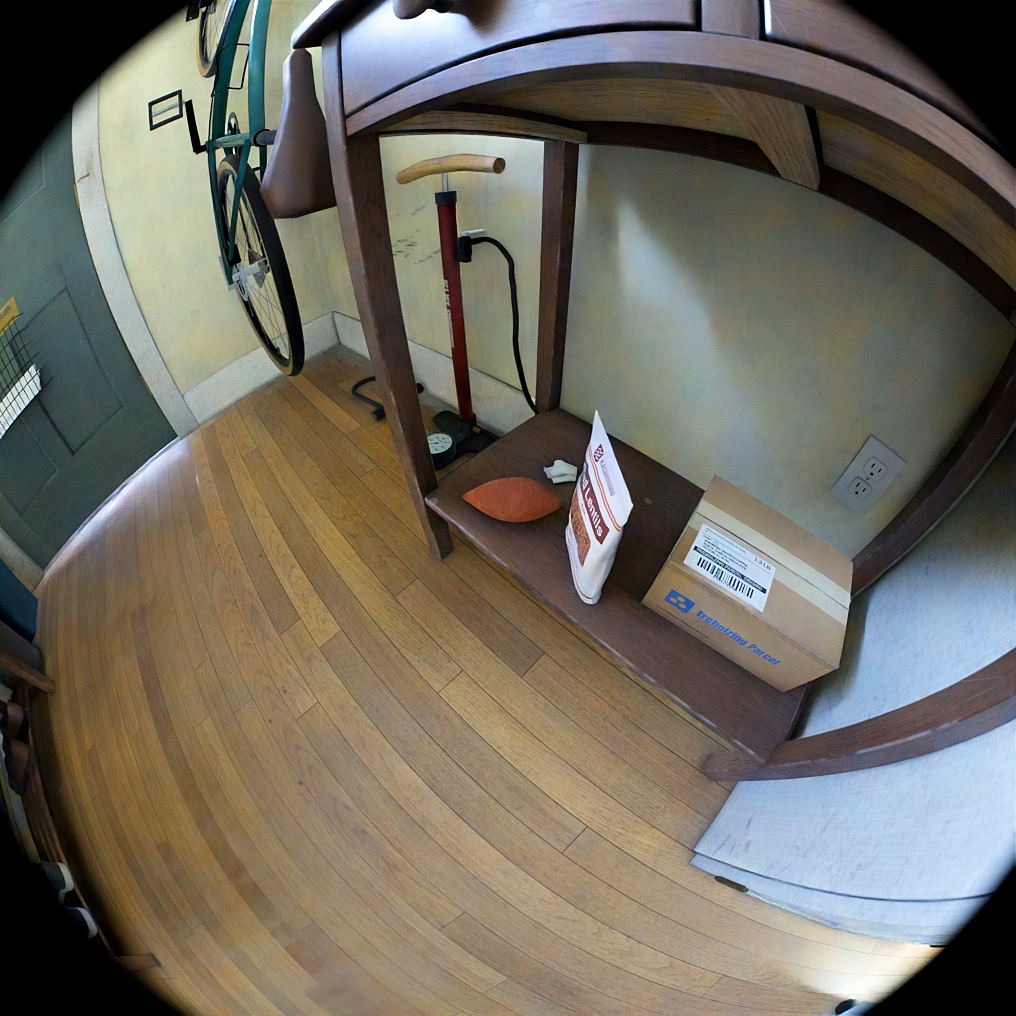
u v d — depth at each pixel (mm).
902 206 113
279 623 574
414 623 593
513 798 418
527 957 242
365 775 426
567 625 595
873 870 82
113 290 463
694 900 285
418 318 865
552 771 444
